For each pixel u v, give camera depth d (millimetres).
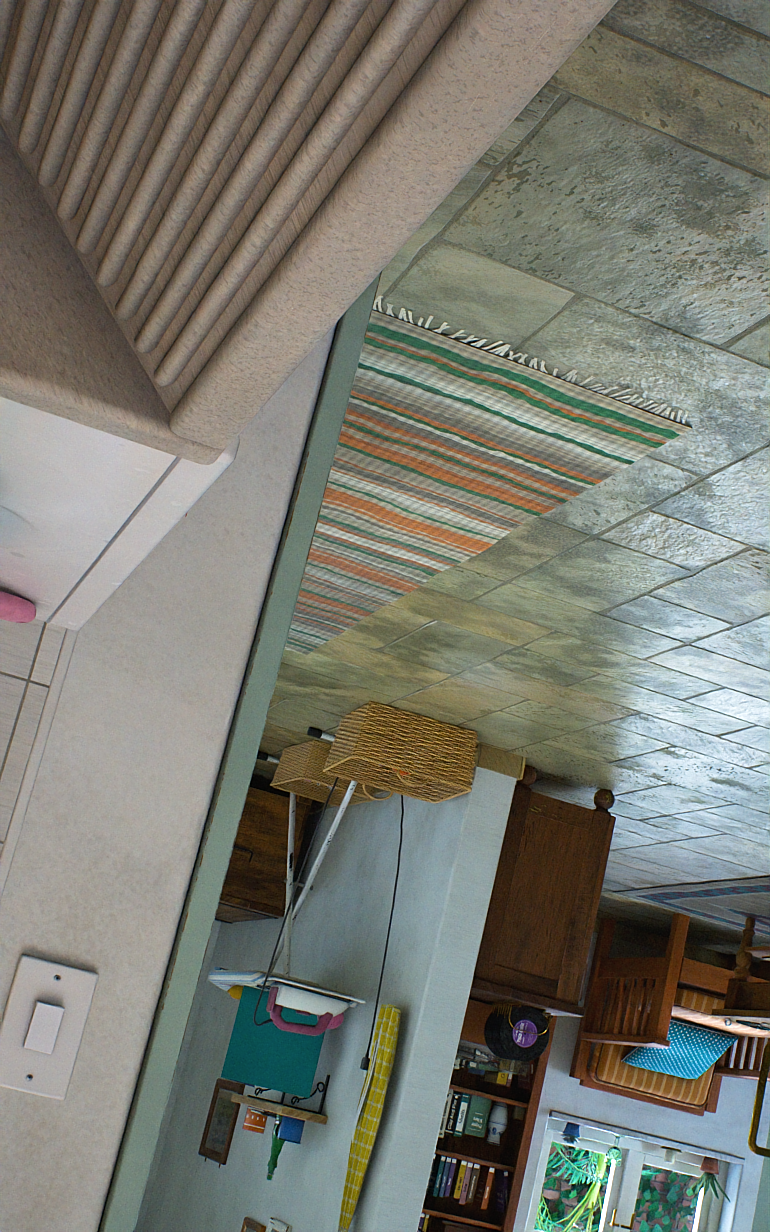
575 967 5868
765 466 3117
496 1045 5887
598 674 4679
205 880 1697
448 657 4858
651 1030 8251
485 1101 8592
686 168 2268
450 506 3674
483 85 597
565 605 4161
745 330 2655
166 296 902
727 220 2365
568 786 6143
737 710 4695
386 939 6130
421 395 3154
